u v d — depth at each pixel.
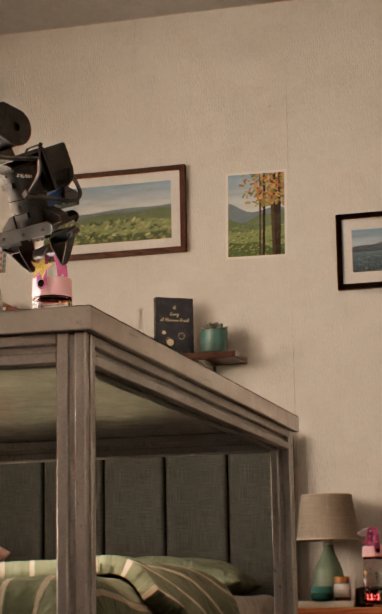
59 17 5.626
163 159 5.536
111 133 5.605
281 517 2.975
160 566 3.850
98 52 5.672
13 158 2.533
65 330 1.913
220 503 5.197
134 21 5.654
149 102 5.586
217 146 5.489
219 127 5.499
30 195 2.549
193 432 3.010
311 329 5.289
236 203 5.435
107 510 5.298
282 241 5.367
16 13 5.584
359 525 5.137
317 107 5.415
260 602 4.802
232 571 4.739
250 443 3.015
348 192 5.335
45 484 5.375
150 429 2.950
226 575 4.673
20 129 2.560
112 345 2.013
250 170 5.442
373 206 5.303
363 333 5.239
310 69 5.445
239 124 5.481
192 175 5.496
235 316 5.368
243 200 5.430
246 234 5.406
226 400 2.554
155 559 4.765
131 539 5.258
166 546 5.239
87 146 5.622
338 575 4.975
